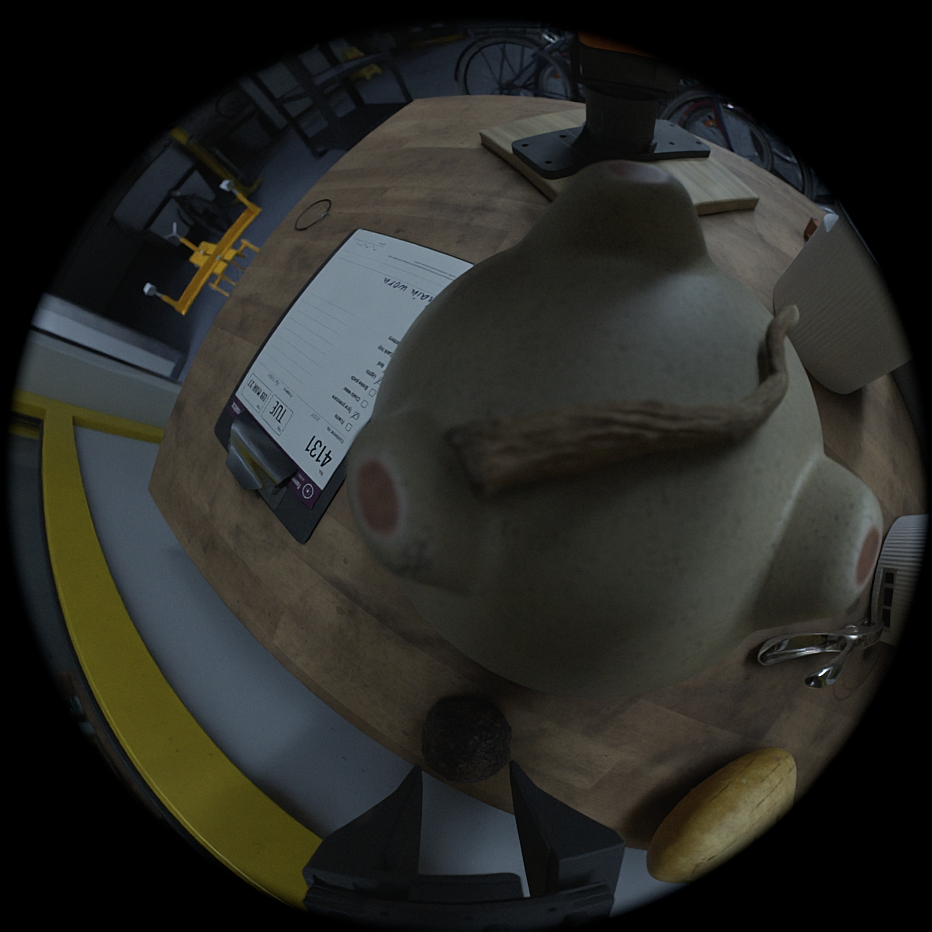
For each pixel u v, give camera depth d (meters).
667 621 0.067
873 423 0.125
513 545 0.076
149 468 0.509
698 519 0.063
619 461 0.068
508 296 0.080
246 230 1.604
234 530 0.242
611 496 0.068
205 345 0.289
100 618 0.168
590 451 0.057
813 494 0.052
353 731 0.292
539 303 0.076
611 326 0.070
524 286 0.079
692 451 0.064
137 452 0.520
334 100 1.870
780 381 0.053
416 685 0.192
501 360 0.077
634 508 0.067
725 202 0.157
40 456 0.231
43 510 0.189
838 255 0.072
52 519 0.183
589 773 0.157
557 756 0.165
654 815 0.136
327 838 0.055
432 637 0.193
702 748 0.140
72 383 0.367
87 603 0.165
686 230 0.058
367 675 0.201
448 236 0.224
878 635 0.086
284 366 0.242
